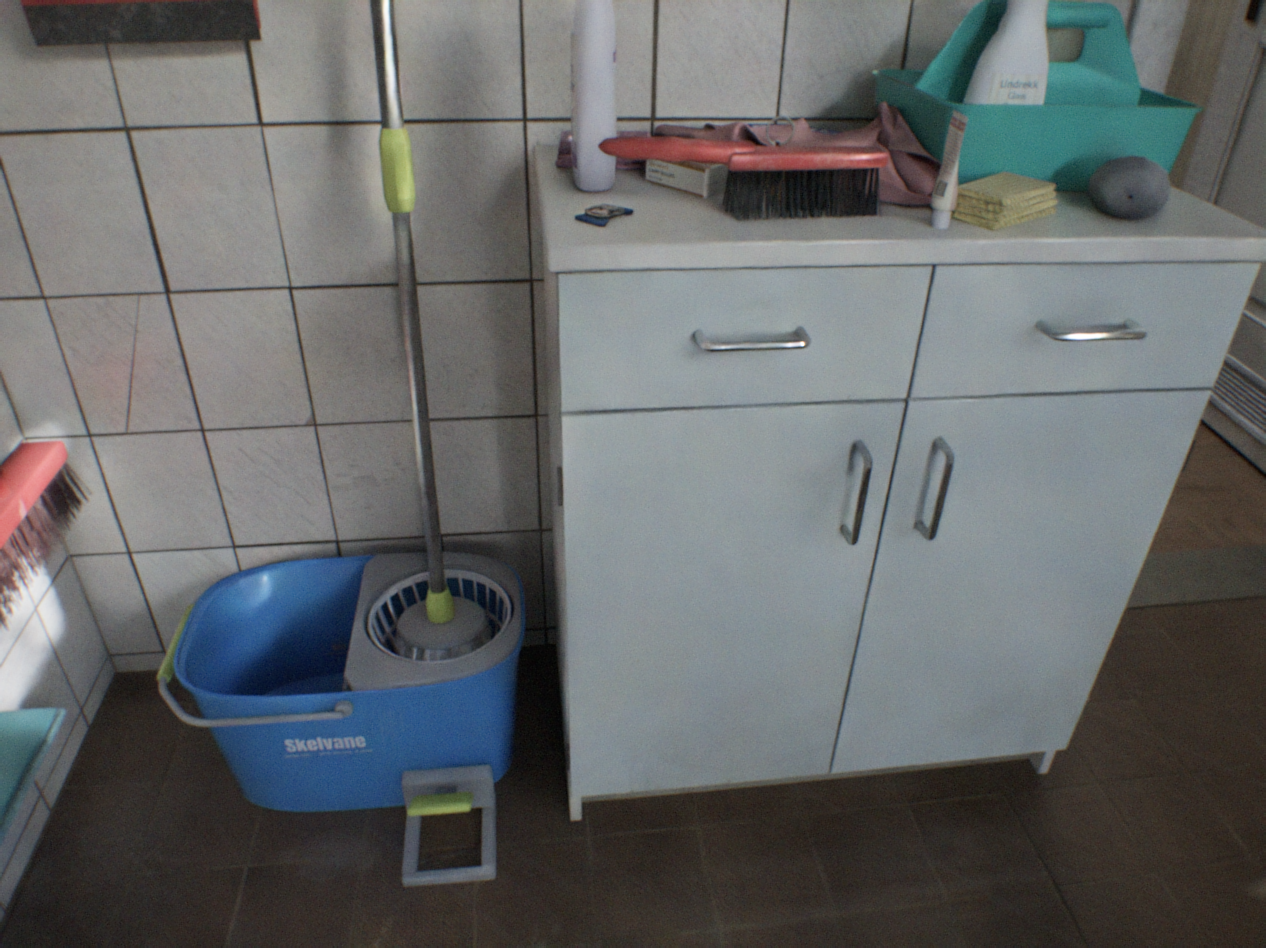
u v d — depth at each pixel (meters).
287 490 1.337
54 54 0.994
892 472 0.993
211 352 1.208
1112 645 1.591
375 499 1.364
